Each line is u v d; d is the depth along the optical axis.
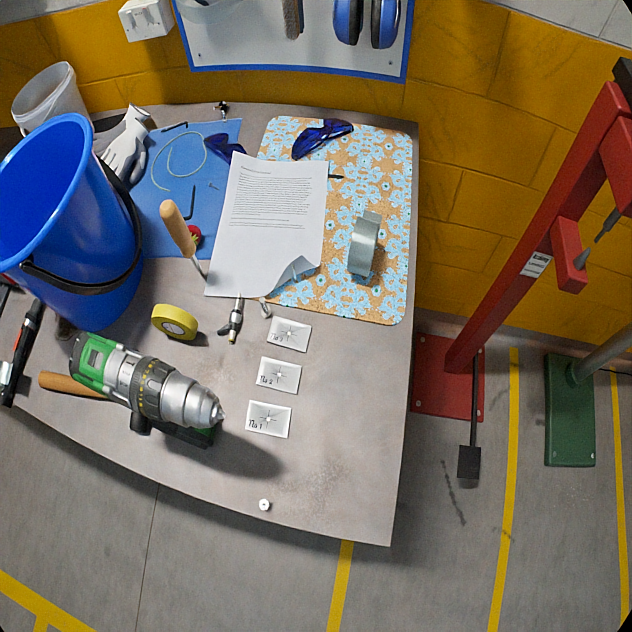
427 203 0.984
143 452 0.531
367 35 0.609
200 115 0.819
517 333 1.463
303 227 0.666
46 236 0.394
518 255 0.806
